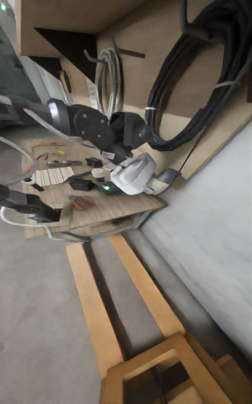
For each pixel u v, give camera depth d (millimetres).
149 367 527
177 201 442
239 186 243
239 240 306
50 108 144
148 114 277
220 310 595
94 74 422
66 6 224
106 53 335
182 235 538
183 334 655
